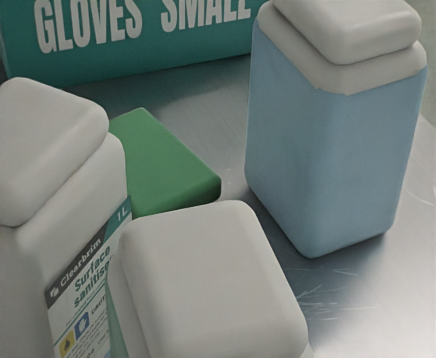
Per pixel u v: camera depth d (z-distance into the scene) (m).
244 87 0.709
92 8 0.663
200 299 0.332
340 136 0.499
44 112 0.410
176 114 0.682
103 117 0.417
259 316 0.326
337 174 0.520
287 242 0.586
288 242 0.586
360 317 0.542
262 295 0.334
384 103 0.498
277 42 0.512
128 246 0.355
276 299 0.332
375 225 0.573
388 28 0.474
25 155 0.388
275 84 0.528
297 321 0.328
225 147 0.655
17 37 0.658
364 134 0.508
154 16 0.686
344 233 0.563
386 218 0.573
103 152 0.424
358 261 0.575
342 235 0.563
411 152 0.655
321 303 0.549
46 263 0.399
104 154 0.424
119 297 0.365
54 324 0.423
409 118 0.517
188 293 0.334
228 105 0.691
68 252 0.415
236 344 0.320
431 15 1.244
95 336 0.473
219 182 0.600
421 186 0.628
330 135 0.497
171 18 0.692
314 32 0.480
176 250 0.349
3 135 0.397
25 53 0.670
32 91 0.421
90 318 0.459
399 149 0.532
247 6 0.709
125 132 0.631
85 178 0.413
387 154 0.530
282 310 0.329
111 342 0.406
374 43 0.473
